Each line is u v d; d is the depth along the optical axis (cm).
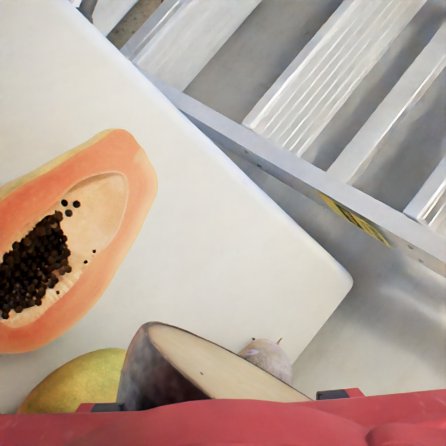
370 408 19.0
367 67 93.3
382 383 85.0
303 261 80.3
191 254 71.4
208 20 106.3
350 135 114.6
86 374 60.6
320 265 81.9
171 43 103.9
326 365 90.8
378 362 87.1
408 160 104.8
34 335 54.1
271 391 29.8
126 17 149.0
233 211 73.0
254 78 138.8
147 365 24.3
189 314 73.1
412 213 71.5
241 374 29.5
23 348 53.4
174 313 72.0
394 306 90.9
